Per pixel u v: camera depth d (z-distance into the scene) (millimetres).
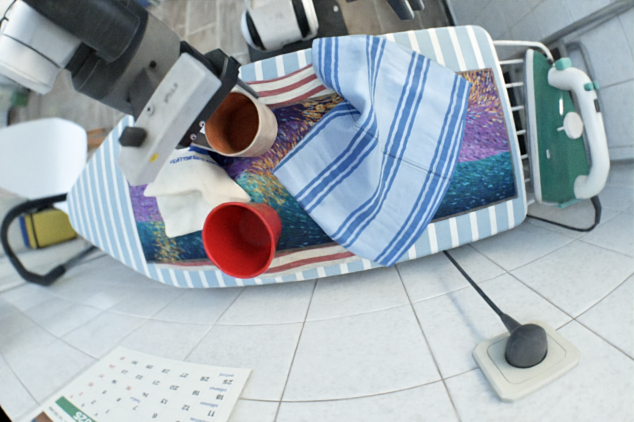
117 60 130
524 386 121
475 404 129
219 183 334
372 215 367
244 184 375
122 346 214
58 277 393
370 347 244
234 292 439
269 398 171
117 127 376
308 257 374
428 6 1272
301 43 1082
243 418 140
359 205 362
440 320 265
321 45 383
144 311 337
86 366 136
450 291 327
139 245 370
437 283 359
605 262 230
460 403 136
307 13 619
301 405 163
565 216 432
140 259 369
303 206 356
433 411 136
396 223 374
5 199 660
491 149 382
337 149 371
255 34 610
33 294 258
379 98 374
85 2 77
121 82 142
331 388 185
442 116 379
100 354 175
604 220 337
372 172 344
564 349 136
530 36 703
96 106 1229
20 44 54
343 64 362
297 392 181
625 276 180
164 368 188
